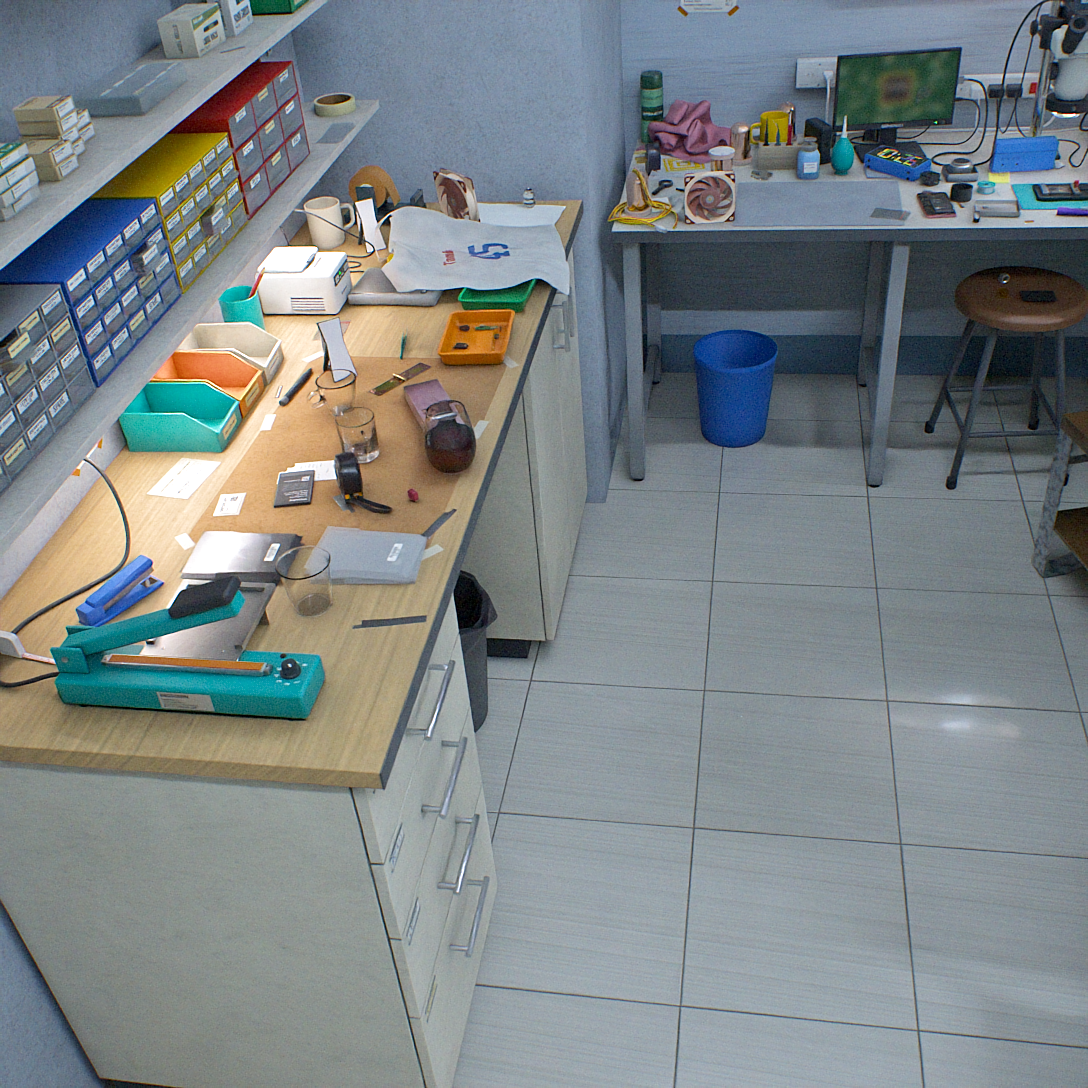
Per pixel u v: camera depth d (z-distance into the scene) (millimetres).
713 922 2258
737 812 2464
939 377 3799
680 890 2322
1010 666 2741
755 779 2531
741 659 2829
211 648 1530
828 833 2404
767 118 3316
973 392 3179
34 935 1779
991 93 3198
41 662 1619
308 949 1682
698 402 3578
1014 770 2497
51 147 1576
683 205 3055
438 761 1796
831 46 3270
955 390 3432
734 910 2276
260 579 1715
